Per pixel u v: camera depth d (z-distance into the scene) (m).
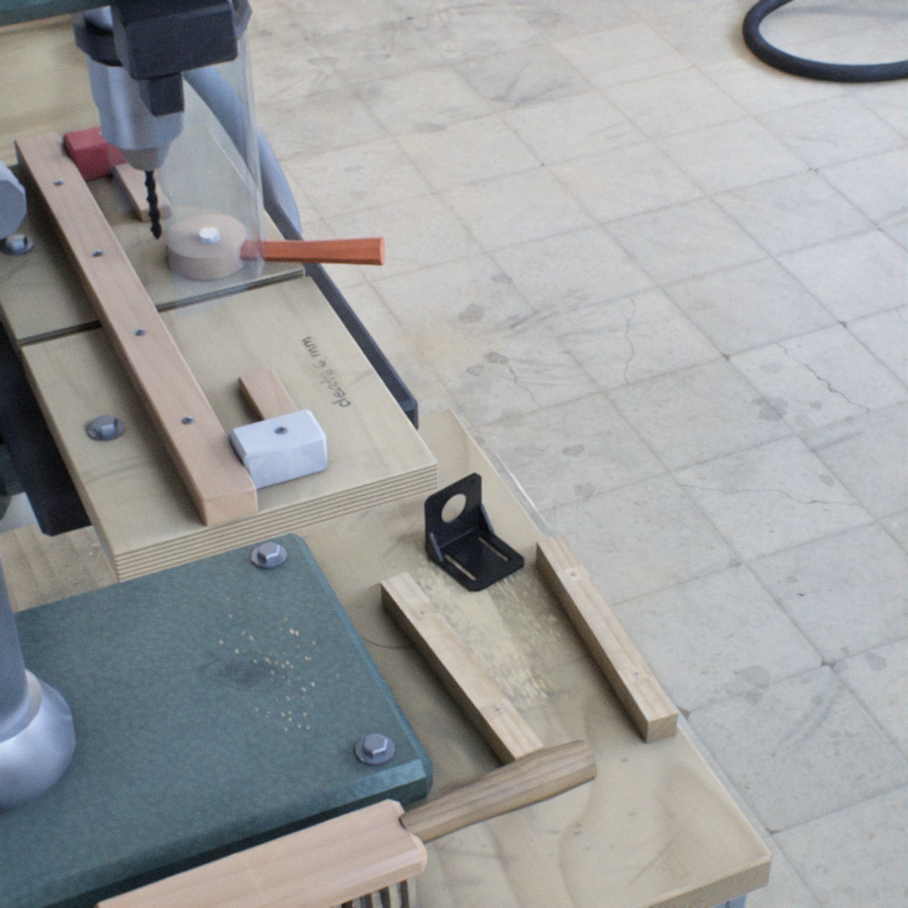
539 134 3.351
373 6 3.741
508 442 2.693
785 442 2.684
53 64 1.975
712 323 2.907
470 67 3.544
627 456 2.665
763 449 2.673
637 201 3.178
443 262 3.045
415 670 1.263
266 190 1.846
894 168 3.247
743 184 3.214
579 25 3.667
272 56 3.587
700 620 2.413
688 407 2.749
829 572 2.478
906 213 3.138
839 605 2.431
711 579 2.471
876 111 3.397
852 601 2.436
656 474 2.635
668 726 1.208
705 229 3.109
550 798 1.103
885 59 3.545
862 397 2.761
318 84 3.501
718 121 3.378
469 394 2.779
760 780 2.209
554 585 1.315
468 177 3.244
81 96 2.008
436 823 1.078
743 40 3.611
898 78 3.471
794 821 2.162
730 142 3.321
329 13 3.720
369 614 1.305
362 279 3.012
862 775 2.213
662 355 2.846
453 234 3.108
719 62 3.545
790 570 2.482
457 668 1.236
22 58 1.957
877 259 3.035
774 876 2.103
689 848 1.146
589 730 1.220
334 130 3.372
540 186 3.218
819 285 2.981
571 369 2.823
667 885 1.125
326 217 3.153
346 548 1.357
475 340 2.882
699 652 2.370
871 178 3.223
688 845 1.148
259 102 3.453
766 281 2.992
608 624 1.265
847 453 2.664
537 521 2.563
